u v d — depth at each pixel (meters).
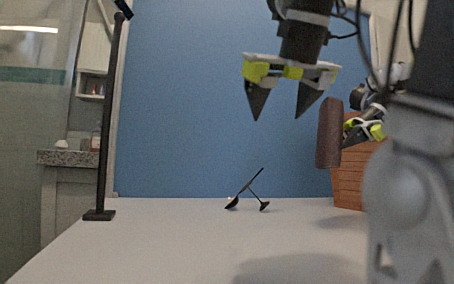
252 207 0.727
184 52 0.861
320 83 0.341
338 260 0.347
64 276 0.247
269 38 0.968
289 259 0.350
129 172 0.781
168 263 0.316
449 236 0.101
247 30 0.941
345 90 1.068
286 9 0.316
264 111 0.940
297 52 0.297
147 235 0.422
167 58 0.841
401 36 1.447
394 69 0.507
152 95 0.818
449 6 0.110
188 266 0.311
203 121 0.865
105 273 0.269
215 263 0.326
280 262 0.338
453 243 0.099
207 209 0.668
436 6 0.118
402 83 0.515
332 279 0.286
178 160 0.831
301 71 0.303
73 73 1.270
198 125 0.859
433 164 0.121
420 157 0.128
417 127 0.126
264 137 0.933
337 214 0.673
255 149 0.919
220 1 0.915
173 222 0.519
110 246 0.354
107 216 0.486
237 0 0.937
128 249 0.351
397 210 0.130
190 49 0.868
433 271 0.142
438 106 0.122
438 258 0.105
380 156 0.158
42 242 0.805
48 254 0.295
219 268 0.311
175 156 0.828
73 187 0.859
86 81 1.290
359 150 0.728
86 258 0.302
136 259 0.319
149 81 0.818
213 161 0.867
